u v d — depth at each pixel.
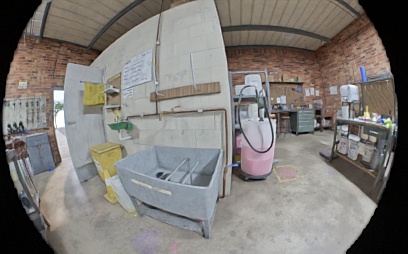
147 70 1.212
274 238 0.388
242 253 0.350
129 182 0.640
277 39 2.826
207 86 1.018
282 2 1.125
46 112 0.923
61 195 0.436
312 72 2.821
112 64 1.460
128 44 1.316
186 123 1.138
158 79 1.189
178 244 0.484
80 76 1.068
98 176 1.275
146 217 0.742
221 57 0.974
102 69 1.567
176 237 0.556
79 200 0.585
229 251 0.394
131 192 0.664
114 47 1.440
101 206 0.686
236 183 1.303
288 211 0.601
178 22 1.053
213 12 0.922
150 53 1.183
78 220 0.314
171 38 1.099
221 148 1.061
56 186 0.497
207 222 0.519
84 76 1.150
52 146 1.052
